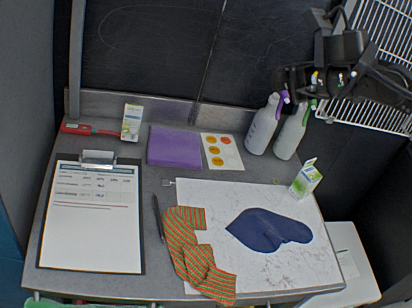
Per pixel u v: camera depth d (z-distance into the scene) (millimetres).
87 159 770
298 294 658
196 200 784
